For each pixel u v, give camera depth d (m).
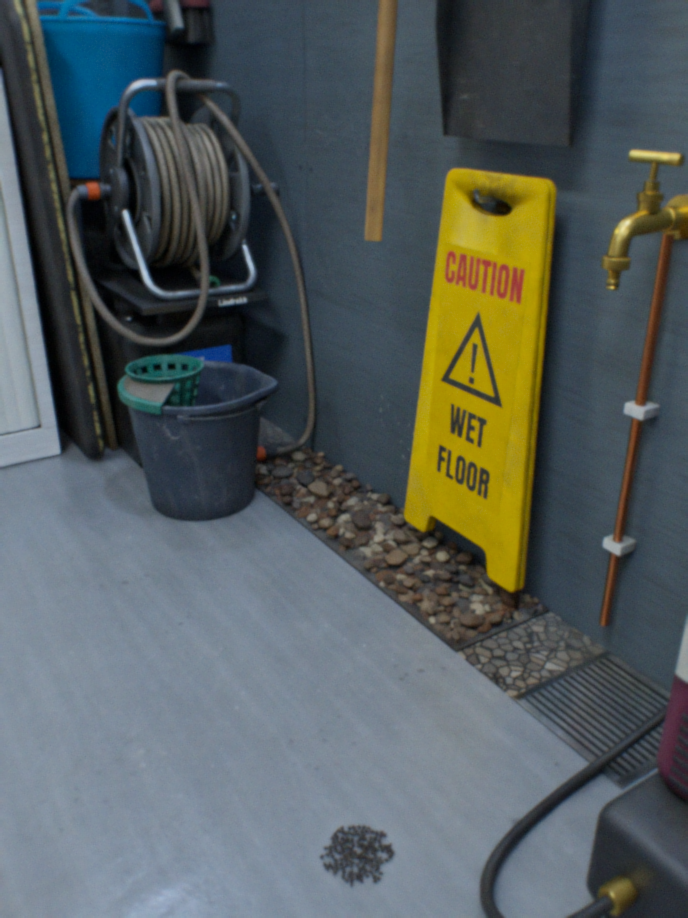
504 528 1.312
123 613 1.379
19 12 1.491
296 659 1.271
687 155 0.991
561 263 1.195
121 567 1.508
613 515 1.221
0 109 1.628
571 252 1.174
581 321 1.188
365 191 1.561
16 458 1.898
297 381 1.969
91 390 1.806
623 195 1.079
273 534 1.620
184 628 1.342
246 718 1.153
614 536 1.189
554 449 1.293
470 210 1.238
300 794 1.031
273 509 1.714
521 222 1.156
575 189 1.143
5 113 1.635
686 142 0.988
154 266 1.838
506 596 1.373
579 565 1.305
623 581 1.234
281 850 0.957
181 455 1.582
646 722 1.065
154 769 1.068
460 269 1.281
